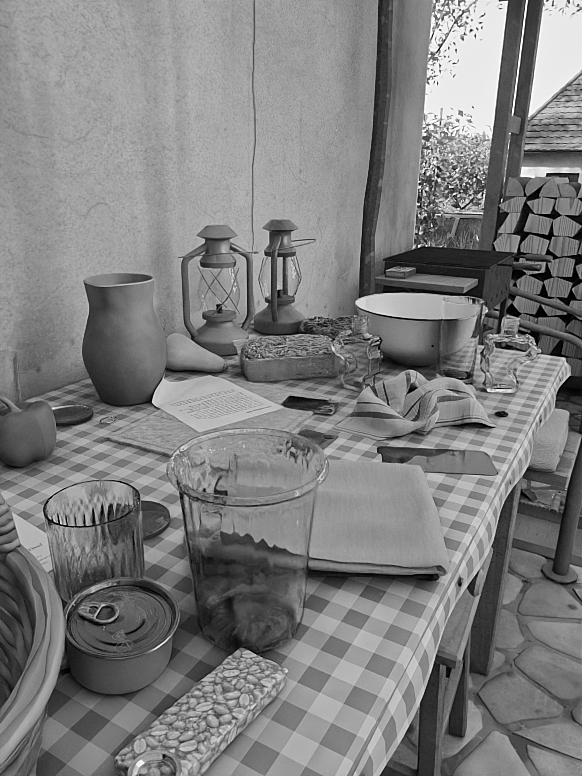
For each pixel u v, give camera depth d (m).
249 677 0.414
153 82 1.117
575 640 1.520
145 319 0.894
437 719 0.930
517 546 1.893
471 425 0.872
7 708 0.280
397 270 1.951
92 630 0.420
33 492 0.679
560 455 1.422
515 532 1.962
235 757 0.376
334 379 1.057
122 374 0.889
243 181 1.414
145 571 0.548
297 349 1.056
